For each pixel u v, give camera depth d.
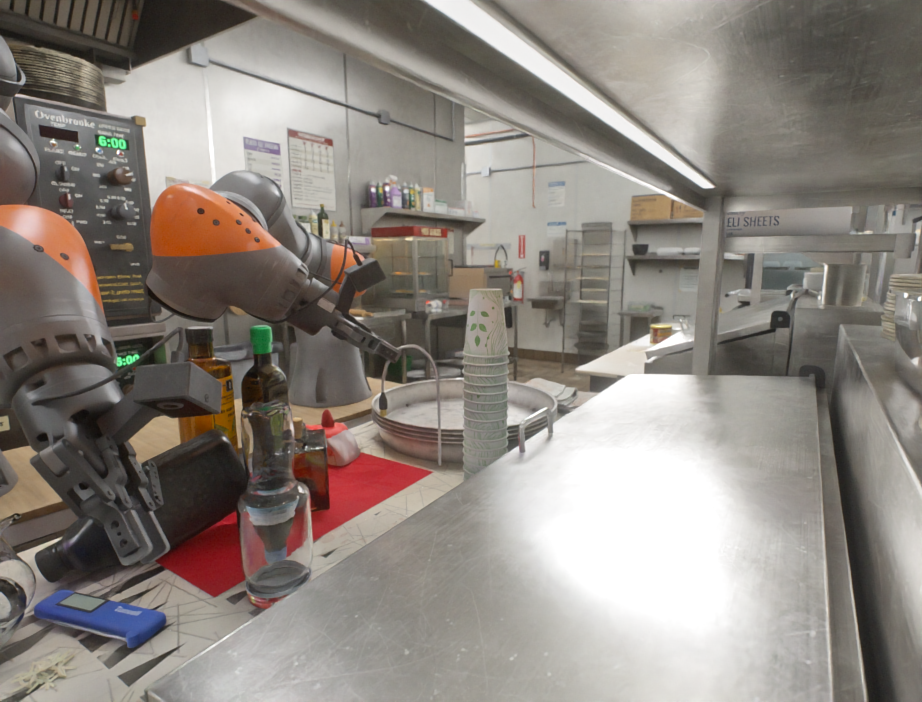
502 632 0.380
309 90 3.949
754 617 0.371
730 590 0.404
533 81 0.420
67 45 2.637
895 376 0.596
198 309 0.675
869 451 0.508
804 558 0.438
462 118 5.654
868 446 0.518
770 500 0.550
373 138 4.559
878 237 1.148
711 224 1.215
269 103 3.675
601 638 0.364
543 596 0.419
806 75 0.406
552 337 6.753
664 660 0.338
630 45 0.349
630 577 0.434
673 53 0.363
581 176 6.234
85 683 0.475
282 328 3.945
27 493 0.897
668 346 1.641
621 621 0.380
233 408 0.830
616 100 0.471
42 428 0.415
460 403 1.288
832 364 1.401
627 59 0.374
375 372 4.863
